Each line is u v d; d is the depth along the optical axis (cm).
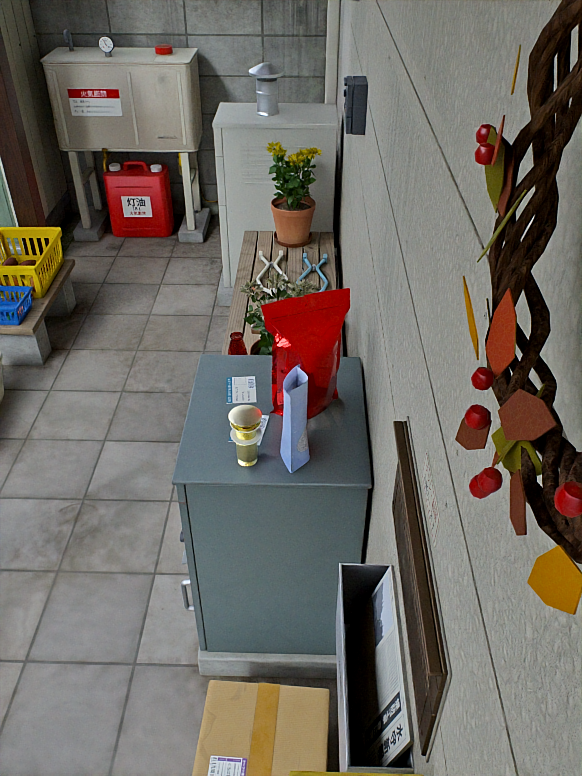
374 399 143.9
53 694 180.0
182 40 359.9
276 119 289.1
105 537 221.5
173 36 358.8
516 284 33.1
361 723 102.7
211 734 153.1
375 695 100.3
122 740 170.7
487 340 32.4
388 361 120.9
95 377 289.3
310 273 274.4
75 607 200.8
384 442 124.8
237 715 156.5
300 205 291.6
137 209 384.6
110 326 320.7
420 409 86.8
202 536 151.4
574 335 37.5
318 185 300.6
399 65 113.1
